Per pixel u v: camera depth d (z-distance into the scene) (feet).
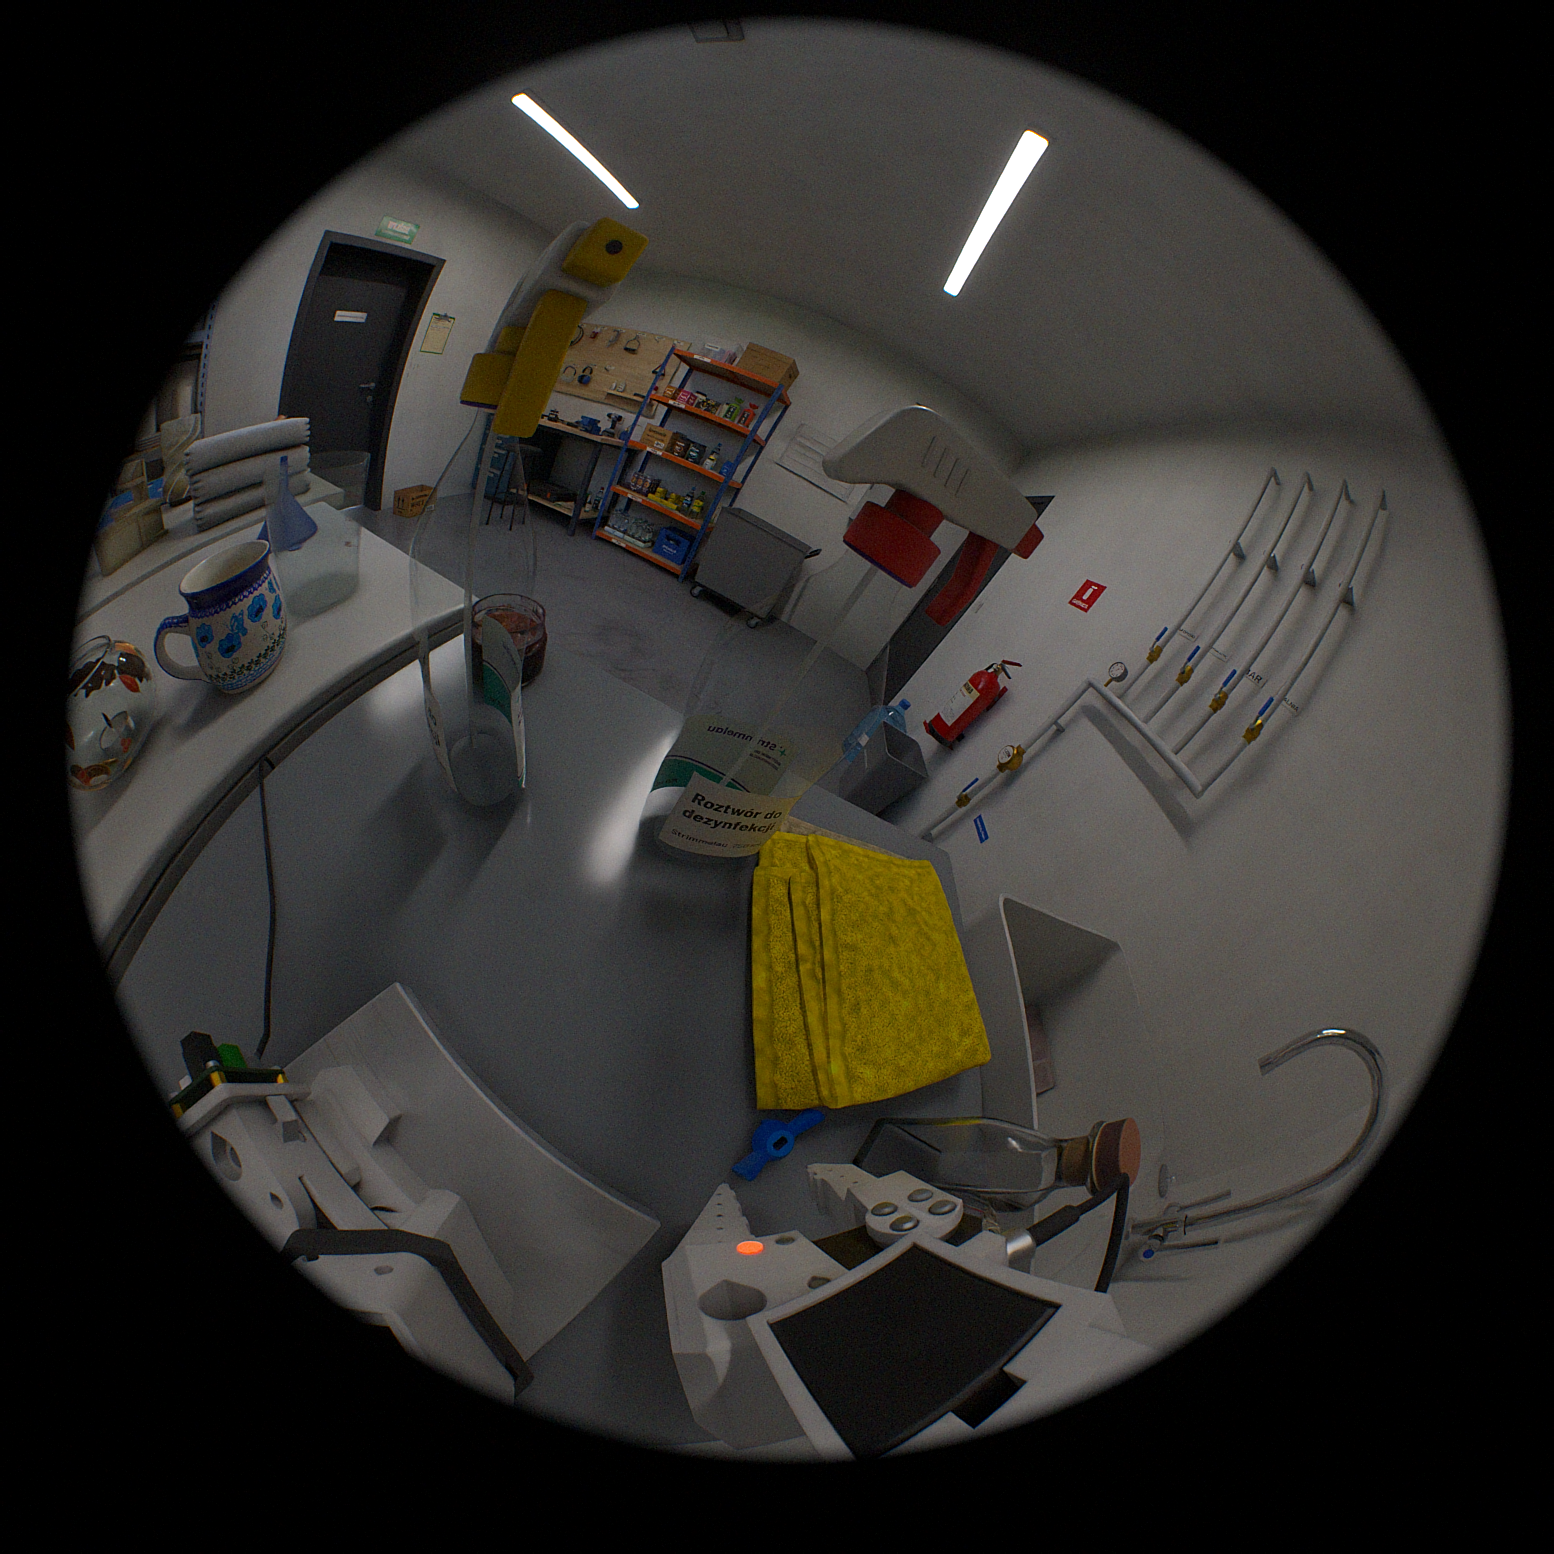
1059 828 2.793
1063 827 2.753
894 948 0.721
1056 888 2.500
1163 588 2.301
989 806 3.870
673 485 8.475
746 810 0.604
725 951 0.639
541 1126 0.236
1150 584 2.491
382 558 0.698
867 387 6.286
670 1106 0.365
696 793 0.566
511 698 0.443
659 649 6.184
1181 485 1.968
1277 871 0.704
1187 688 1.877
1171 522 2.187
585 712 0.875
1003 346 3.208
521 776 0.567
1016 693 4.286
